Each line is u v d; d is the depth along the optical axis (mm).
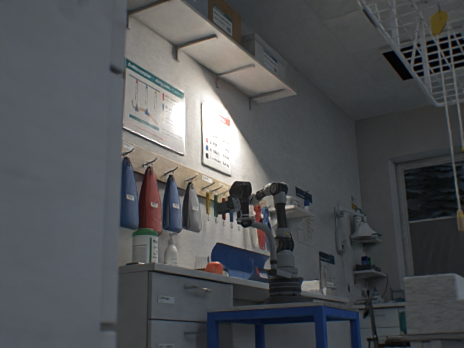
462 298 1688
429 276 1696
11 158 338
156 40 3359
